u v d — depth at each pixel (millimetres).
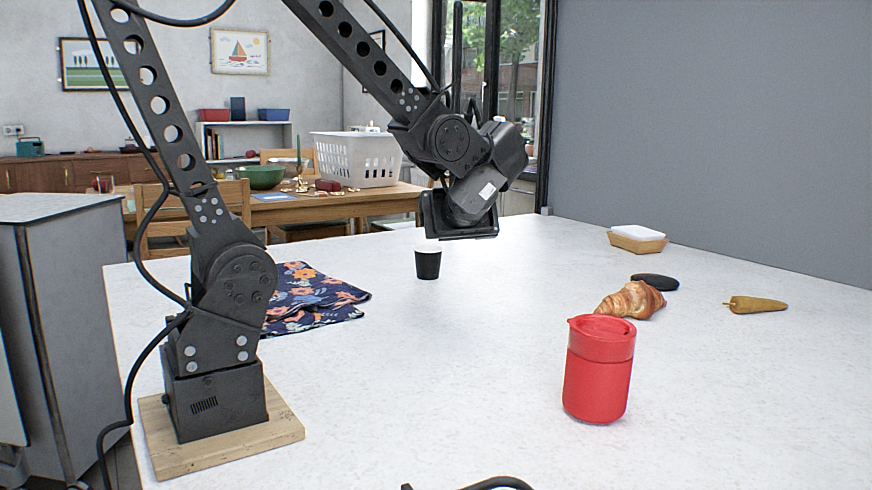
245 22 4577
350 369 681
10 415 1266
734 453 504
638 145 1454
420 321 845
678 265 1186
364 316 861
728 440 526
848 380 641
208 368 489
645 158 1441
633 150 1470
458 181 650
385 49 4377
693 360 713
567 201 1697
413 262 1177
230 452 483
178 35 4310
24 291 1284
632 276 1065
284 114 4655
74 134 4042
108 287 959
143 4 4114
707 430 546
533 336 794
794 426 545
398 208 2697
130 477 1599
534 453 513
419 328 817
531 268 1147
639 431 548
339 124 5251
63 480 1425
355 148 2670
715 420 564
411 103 583
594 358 541
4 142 3778
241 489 450
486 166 660
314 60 4983
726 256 1270
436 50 4080
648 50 1389
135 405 572
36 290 1299
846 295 978
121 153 3992
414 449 517
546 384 650
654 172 1422
